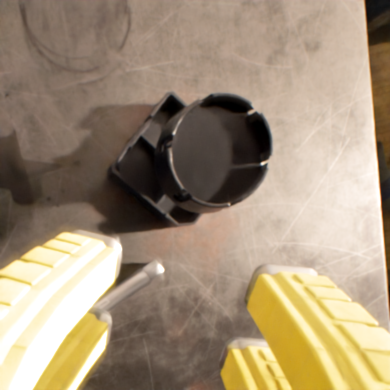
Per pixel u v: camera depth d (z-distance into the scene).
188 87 0.296
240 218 0.323
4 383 0.064
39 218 0.306
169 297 0.332
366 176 0.327
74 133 0.295
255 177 0.241
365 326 0.087
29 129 0.291
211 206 0.233
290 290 0.102
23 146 0.293
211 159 0.235
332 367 0.076
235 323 0.344
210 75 0.296
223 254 0.328
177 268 0.327
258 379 0.115
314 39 0.299
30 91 0.285
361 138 0.319
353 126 0.317
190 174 0.236
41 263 0.102
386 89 1.016
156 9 0.282
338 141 0.318
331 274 0.343
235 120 0.232
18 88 0.284
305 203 0.326
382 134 1.041
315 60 0.302
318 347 0.081
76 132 0.295
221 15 0.288
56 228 0.309
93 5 0.278
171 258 0.324
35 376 0.080
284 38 0.296
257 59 0.297
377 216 0.336
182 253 0.324
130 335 0.335
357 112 0.314
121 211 0.311
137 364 0.342
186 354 0.345
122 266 0.321
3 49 0.277
